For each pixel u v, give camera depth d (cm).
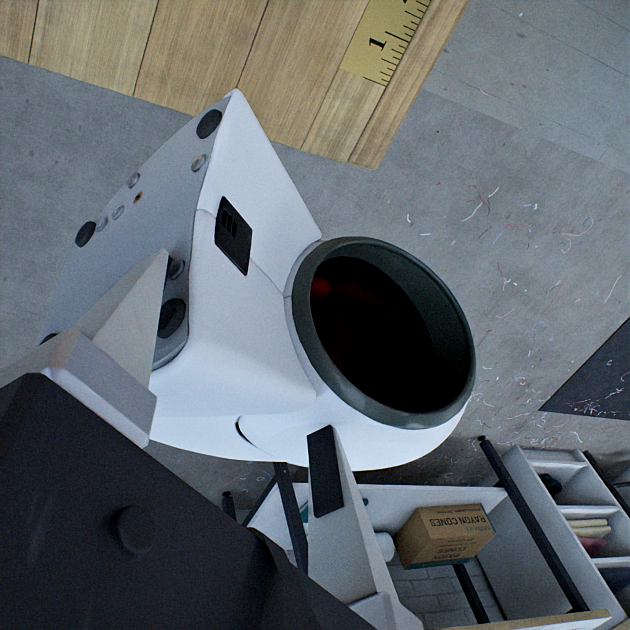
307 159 136.2
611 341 219.5
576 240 177.9
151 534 6.9
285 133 31.9
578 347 217.5
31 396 6.7
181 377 13.6
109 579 6.3
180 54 27.8
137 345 10.7
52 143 119.1
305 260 20.3
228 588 8.0
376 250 22.6
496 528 257.0
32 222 129.6
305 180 139.8
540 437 258.0
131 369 10.0
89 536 6.3
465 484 270.6
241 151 17.6
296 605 8.2
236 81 29.3
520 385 225.2
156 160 19.5
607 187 166.3
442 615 235.4
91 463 6.9
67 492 6.4
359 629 10.7
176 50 27.6
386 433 19.6
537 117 144.3
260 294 17.4
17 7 24.9
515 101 139.7
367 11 28.6
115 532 6.6
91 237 20.3
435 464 250.5
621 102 147.6
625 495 304.3
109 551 6.5
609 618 187.8
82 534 6.3
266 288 18.0
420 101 133.4
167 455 199.0
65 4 25.2
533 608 233.4
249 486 225.2
